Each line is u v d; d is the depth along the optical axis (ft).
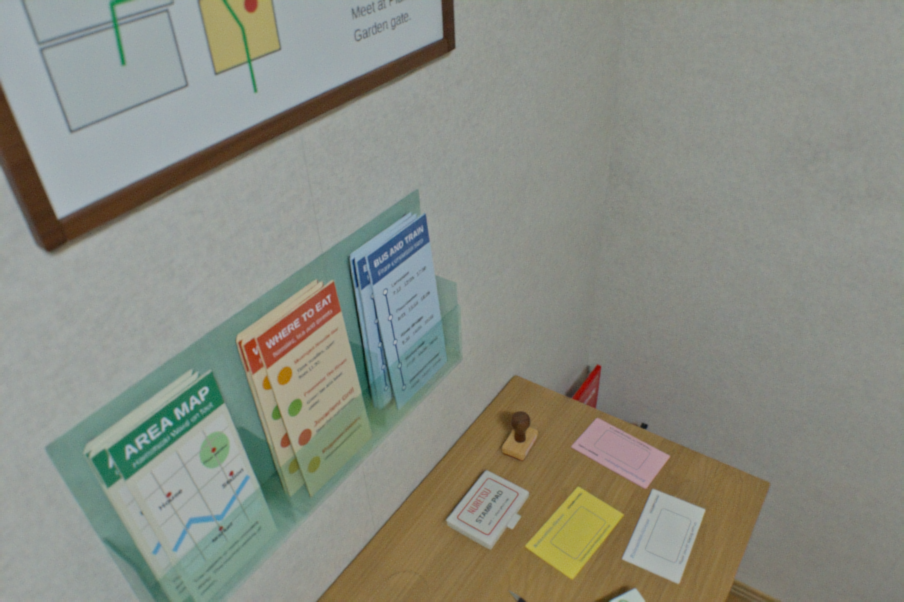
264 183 1.851
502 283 3.335
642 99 3.721
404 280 2.412
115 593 1.860
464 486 3.236
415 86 2.266
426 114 2.369
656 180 3.931
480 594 2.793
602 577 2.831
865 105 3.094
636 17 3.501
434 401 3.131
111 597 1.851
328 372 2.195
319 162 2.003
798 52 3.144
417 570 2.892
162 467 1.737
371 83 2.002
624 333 4.677
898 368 3.661
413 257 2.421
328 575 2.829
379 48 2.010
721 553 2.892
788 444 4.361
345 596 2.807
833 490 4.340
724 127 3.539
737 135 3.521
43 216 1.319
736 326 4.131
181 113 1.528
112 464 1.624
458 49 2.402
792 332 3.930
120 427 1.639
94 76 1.333
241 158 1.756
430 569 2.894
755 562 5.107
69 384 1.543
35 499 1.557
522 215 3.278
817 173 3.384
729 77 3.390
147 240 1.599
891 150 3.128
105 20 1.314
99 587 1.804
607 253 4.407
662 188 3.936
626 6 3.500
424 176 2.482
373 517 2.998
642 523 3.024
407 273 2.416
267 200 1.880
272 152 1.838
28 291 1.393
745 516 3.034
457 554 2.947
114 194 1.442
